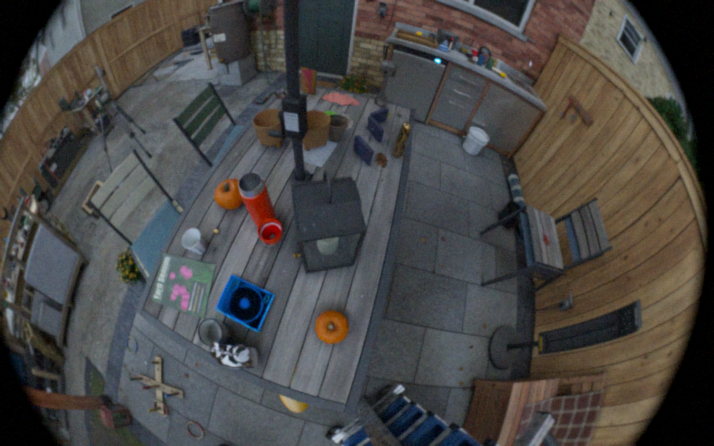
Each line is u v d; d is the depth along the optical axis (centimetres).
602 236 82.1
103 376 79.6
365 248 82.0
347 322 64.2
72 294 101.6
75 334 84.3
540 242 116.2
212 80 271.0
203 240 72.9
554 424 57.0
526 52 152.4
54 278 74.5
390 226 87.3
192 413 92.0
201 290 67.7
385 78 110.0
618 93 53.7
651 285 32.2
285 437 96.2
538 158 180.7
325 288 74.0
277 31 222.9
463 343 134.1
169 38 323.5
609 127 75.0
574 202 122.6
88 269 119.6
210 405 98.5
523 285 158.0
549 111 157.7
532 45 140.3
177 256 72.0
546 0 77.8
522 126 192.3
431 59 171.4
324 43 239.5
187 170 183.1
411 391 117.6
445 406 111.8
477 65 165.0
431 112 227.7
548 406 69.5
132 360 97.8
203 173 182.1
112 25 134.0
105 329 101.2
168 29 300.1
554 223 126.3
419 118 236.4
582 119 107.9
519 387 80.1
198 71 293.3
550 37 116.1
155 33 269.7
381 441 56.0
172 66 339.3
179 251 73.5
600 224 85.5
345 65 264.2
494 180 213.4
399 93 216.6
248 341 62.8
